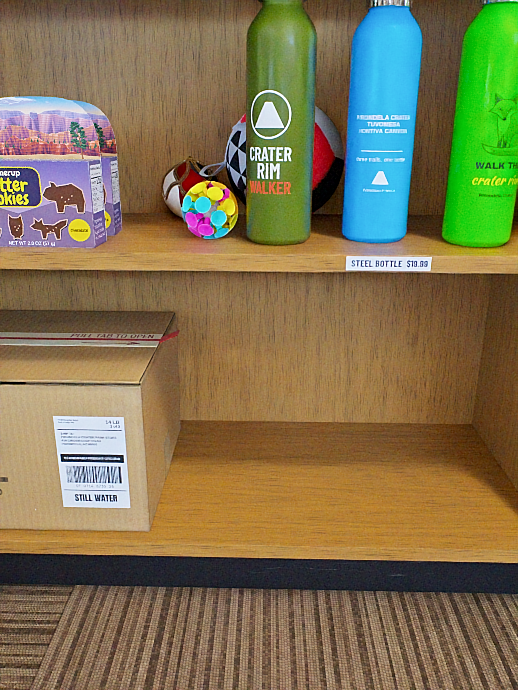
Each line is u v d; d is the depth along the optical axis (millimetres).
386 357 971
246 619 743
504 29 574
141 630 726
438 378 980
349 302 942
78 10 816
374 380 984
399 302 940
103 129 709
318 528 740
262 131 613
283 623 737
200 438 955
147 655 692
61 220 627
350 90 640
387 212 652
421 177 877
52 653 694
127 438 689
